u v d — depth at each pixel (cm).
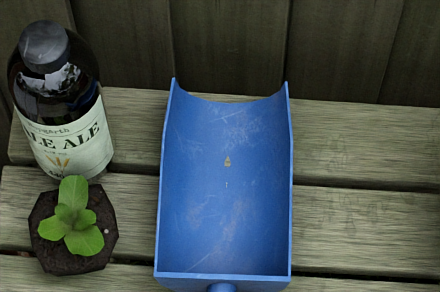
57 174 90.0
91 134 84.6
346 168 93.4
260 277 84.8
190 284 86.3
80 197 86.4
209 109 94.8
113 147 91.6
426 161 93.5
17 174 93.5
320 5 99.1
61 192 86.5
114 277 90.1
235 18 101.7
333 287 89.6
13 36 108.1
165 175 89.1
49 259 86.6
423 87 111.4
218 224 91.5
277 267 87.6
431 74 108.6
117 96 96.0
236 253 90.4
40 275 90.2
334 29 102.4
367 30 101.3
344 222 91.6
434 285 89.6
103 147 88.4
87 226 86.1
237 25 102.8
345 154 93.8
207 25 104.0
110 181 93.2
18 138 94.7
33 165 140.7
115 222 88.0
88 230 85.5
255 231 90.6
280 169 90.7
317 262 90.4
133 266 90.5
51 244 87.0
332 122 94.9
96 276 90.1
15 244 91.4
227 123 94.8
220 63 110.5
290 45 106.9
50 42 76.2
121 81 116.5
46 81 77.5
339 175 93.2
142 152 94.1
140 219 91.9
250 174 92.9
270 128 93.0
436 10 97.7
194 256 89.9
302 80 113.1
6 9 103.1
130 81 116.0
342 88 112.8
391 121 94.9
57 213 86.1
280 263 87.4
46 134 82.5
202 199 92.1
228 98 95.9
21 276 90.2
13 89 78.9
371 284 89.7
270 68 109.2
